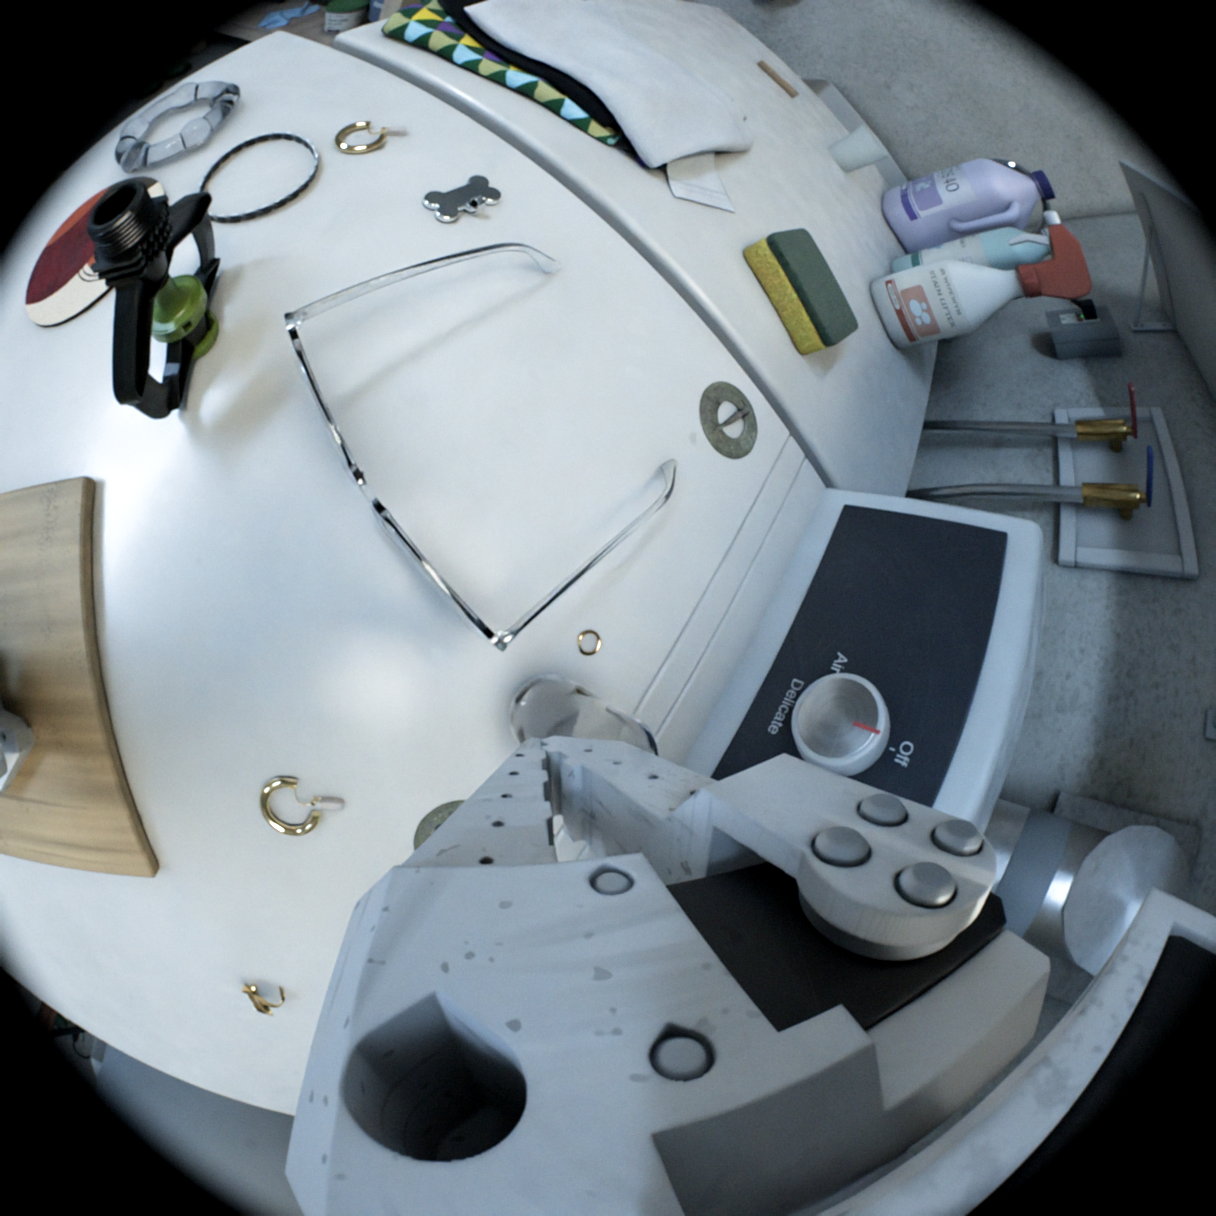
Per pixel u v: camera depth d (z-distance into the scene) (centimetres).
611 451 21.2
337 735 16.0
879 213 37.1
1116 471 25.4
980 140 36.6
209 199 6.2
